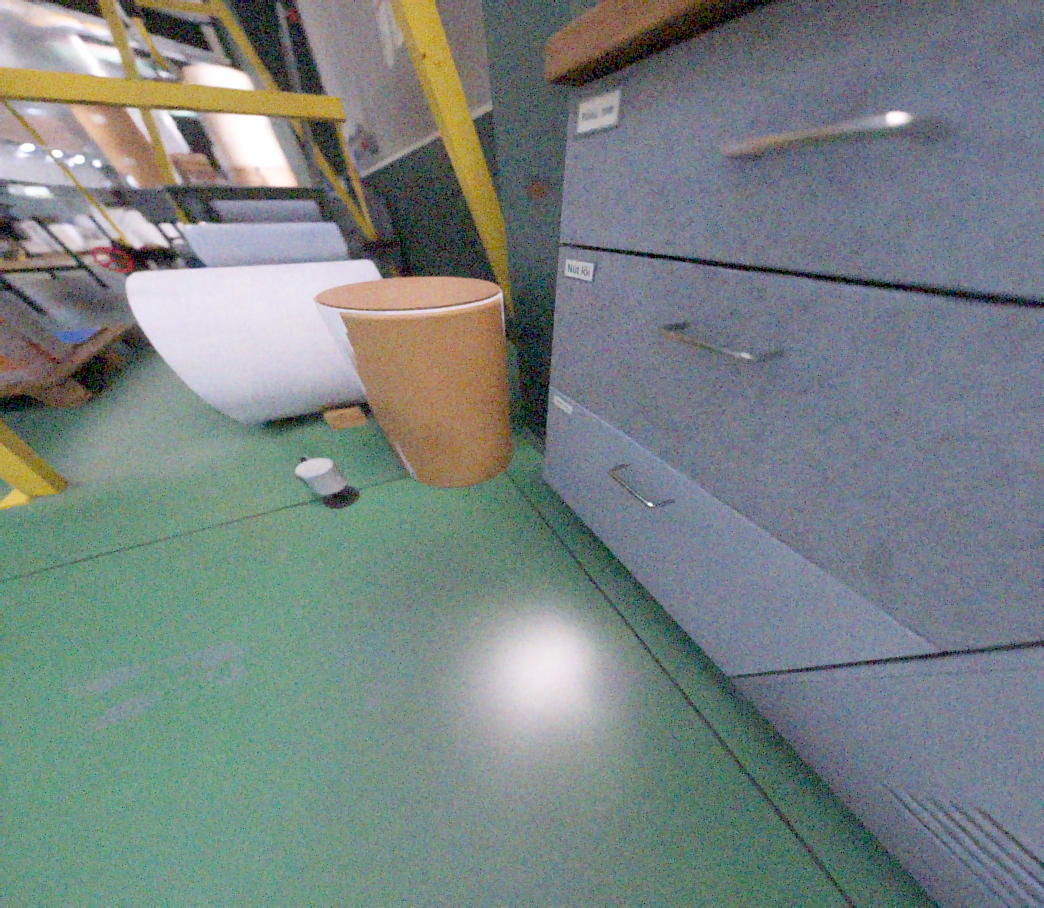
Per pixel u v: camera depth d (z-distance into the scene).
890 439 0.216
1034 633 0.195
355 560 0.770
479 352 0.650
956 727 0.253
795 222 0.213
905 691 0.276
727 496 0.355
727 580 0.410
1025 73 0.132
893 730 0.300
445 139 0.744
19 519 0.881
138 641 0.628
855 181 0.183
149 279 0.862
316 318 0.945
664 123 0.256
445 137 0.738
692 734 0.512
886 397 0.209
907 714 0.282
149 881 0.403
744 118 0.214
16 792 0.466
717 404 0.319
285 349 0.942
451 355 0.618
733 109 0.216
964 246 0.161
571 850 0.420
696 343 0.270
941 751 0.270
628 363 0.404
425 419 0.732
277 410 1.103
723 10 0.200
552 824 0.438
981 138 0.146
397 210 3.020
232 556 0.781
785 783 0.467
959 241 0.162
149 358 1.841
